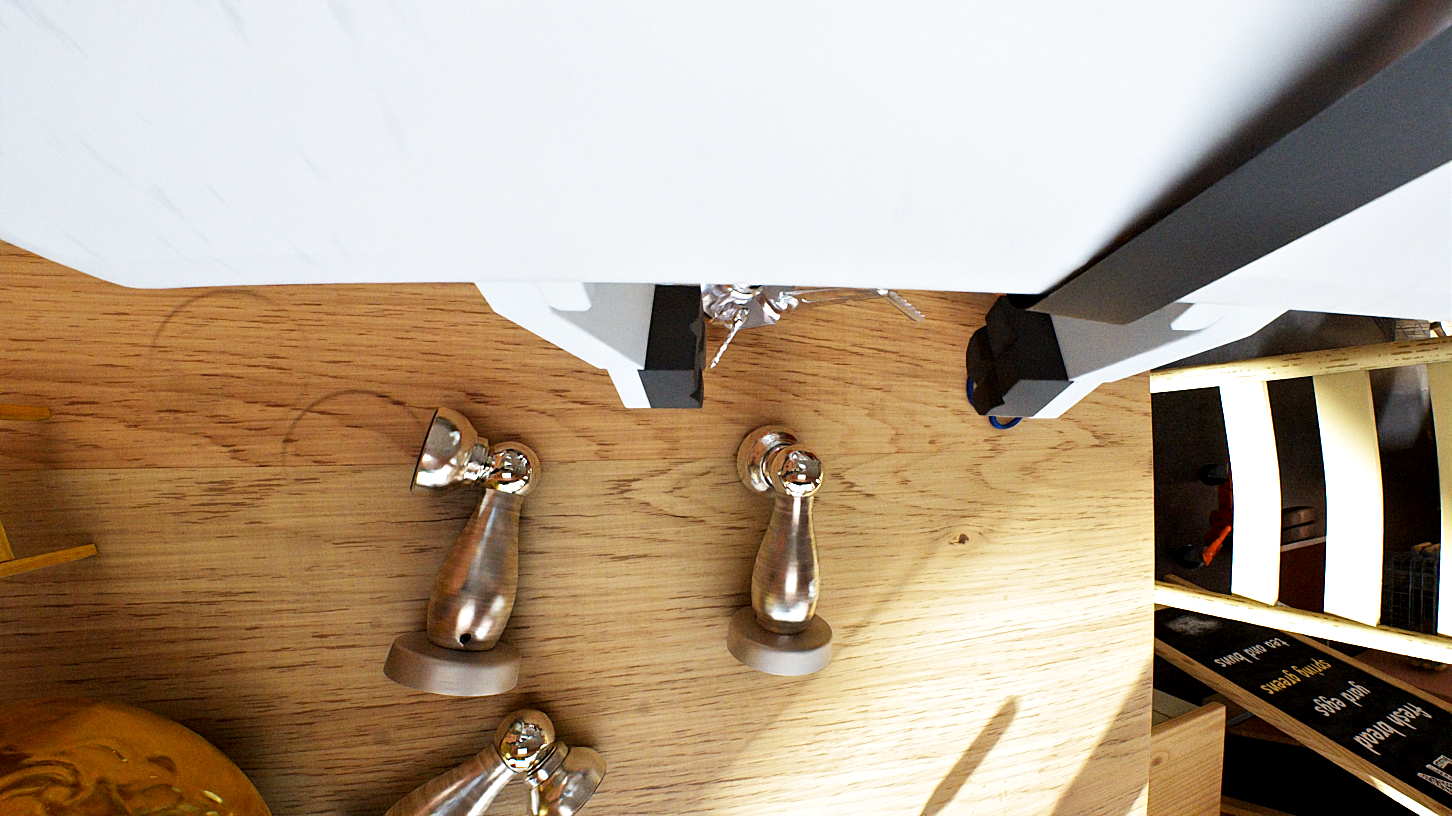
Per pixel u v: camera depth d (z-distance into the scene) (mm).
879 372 288
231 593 188
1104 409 347
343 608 201
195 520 185
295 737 193
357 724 201
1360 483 540
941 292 304
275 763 190
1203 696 1516
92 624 171
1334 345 1866
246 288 193
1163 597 721
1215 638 1134
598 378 239
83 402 172
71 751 130
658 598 244
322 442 201
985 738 306
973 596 305
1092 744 337
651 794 240
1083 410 340
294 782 192
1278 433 1693
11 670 160
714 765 250
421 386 214
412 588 210
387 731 205
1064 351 83
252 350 193
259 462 193
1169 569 1464
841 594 276
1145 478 360
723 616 255
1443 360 462
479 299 223
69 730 135
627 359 78
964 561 304
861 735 278
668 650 245
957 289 50
